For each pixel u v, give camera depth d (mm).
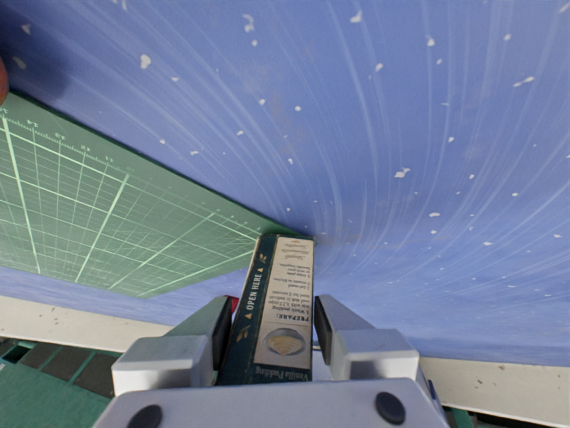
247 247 154
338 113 68
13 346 2182
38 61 67
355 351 60
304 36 53
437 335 340
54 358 1711
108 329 780
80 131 85
